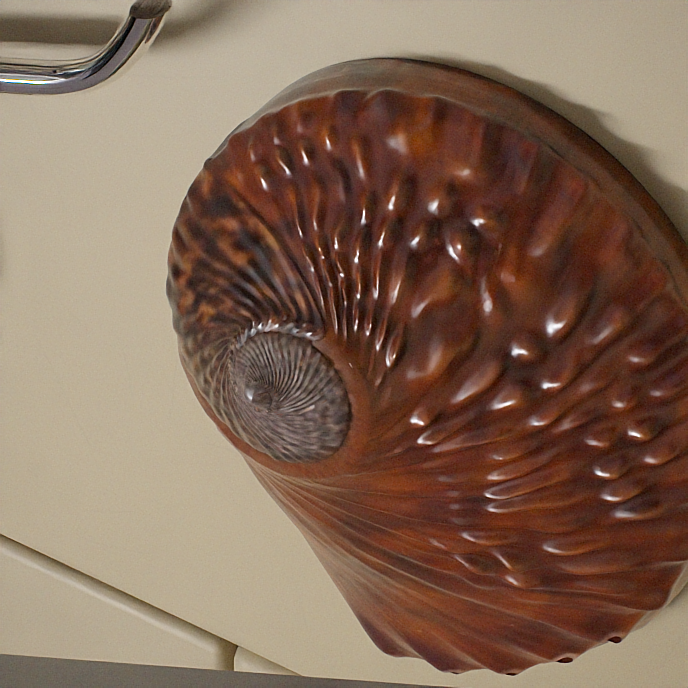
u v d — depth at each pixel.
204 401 0.205
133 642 0.316
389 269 0.178
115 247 0.238
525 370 0.181
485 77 0.182
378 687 0.061
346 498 0.201
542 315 0.178
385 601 0.234
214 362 0.191
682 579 0.208
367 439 0.186
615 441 0.185
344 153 0.181
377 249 0.178
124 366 0.256
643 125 0.175
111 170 0.227
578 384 0.182
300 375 0.181
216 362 0.191
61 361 0.265
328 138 0.181
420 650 0.240
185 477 0.267
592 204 0.174
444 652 0.238
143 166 0.223
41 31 0.217
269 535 0.265
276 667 0.295
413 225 0.177
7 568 0.324
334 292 0.179
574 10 0.170
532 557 0.202
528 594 0.209
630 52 0.170
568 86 0.177
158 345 0.248
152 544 0.286
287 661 0.287
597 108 0.177
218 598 0.286
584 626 0.214
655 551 0.198
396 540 0.207
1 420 0.287
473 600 0.216
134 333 0.249
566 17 0.171
